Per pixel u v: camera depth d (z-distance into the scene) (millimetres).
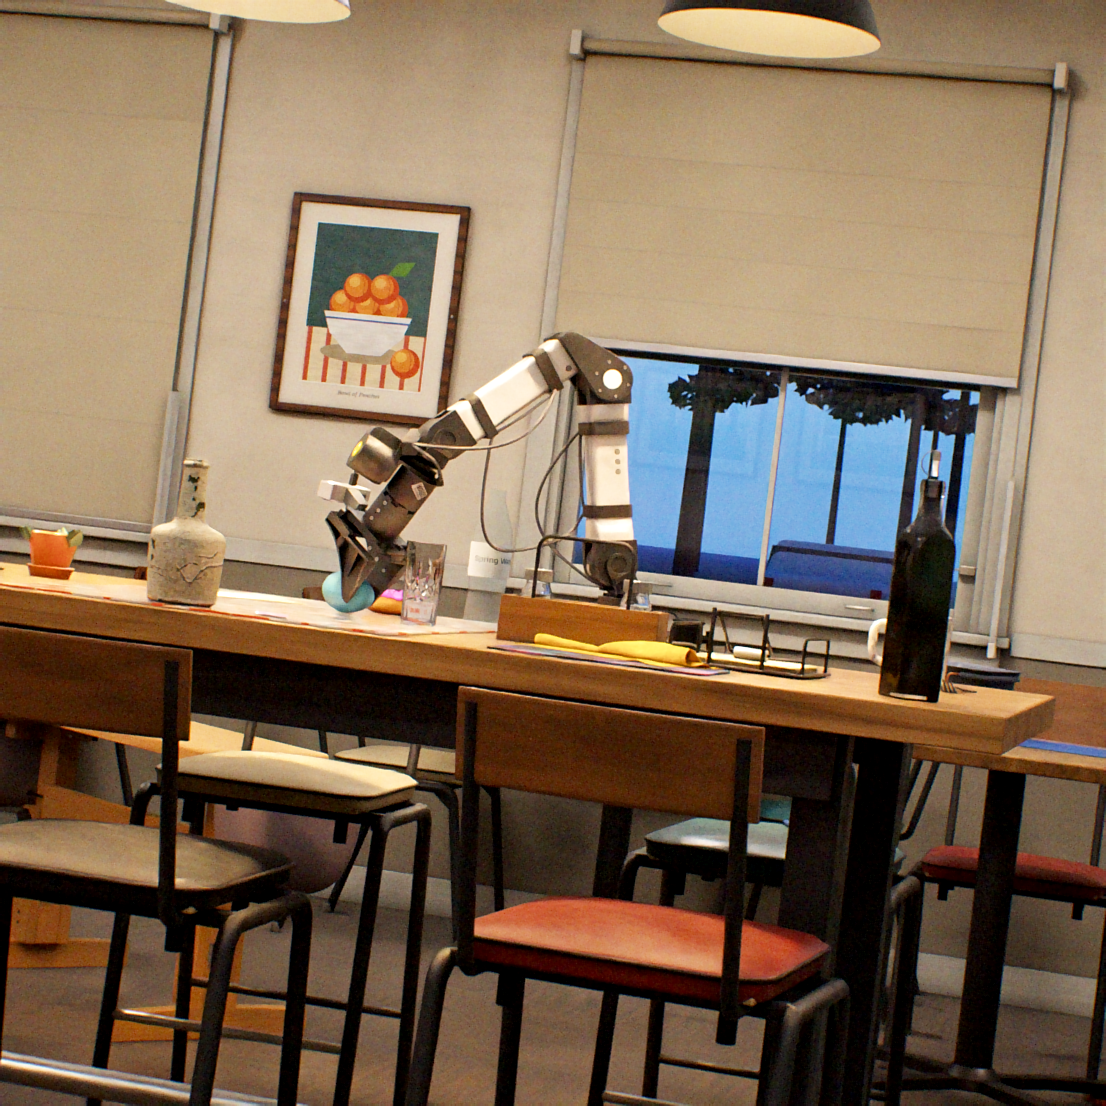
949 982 6910
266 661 3380
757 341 7054
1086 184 6888
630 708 3260
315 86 7426
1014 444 6899
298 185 7430
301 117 7434
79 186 7551
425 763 6651
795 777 3206
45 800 5754
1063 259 6897
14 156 7604
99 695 2895
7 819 7588
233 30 7483
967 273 6918
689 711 3191
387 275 7344
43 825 3186
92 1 7603
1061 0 6917
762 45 3741
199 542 3432
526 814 7213
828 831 3235
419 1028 2931
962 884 5861
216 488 7465
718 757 2716
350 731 3349
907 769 4323
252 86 7473
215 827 5104
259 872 3162
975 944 5418
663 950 2847
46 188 7576
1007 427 6904
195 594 3436
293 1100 3296
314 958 6352
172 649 2880
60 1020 5288
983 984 5407
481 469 7273
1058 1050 6285
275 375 7407
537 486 7216
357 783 4197
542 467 7214
